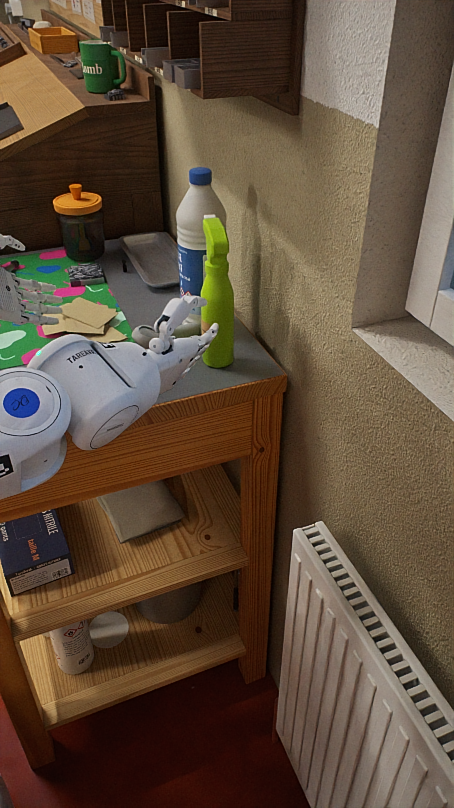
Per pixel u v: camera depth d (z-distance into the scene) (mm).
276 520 1220
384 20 598
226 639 1437
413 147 671
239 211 1042
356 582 834
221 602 1516
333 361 847
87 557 1229
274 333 1018
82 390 572
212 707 1452
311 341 897
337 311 806
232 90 751
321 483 977
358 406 810
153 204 1422
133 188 1384
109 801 1299
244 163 979
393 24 588
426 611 767
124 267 1256
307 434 985
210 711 1445
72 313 1080
